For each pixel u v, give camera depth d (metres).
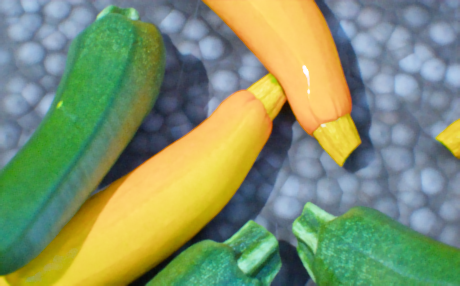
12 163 0.594
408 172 0.679
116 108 0.624
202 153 0.636
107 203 0.617
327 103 0.665
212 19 0.722
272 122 0.692
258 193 0.672
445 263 0.580
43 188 0.584
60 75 0.704
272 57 0.678
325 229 0.615
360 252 0.600
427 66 0.710
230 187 0.643
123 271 0.614
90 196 0.626
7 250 0.570
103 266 0.607
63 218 0.593
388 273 0.591
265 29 0.677
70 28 0.718
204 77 0.705
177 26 0.720
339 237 0.608
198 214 0.630
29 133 0.687
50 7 0.724
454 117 0.695
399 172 0.679
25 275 0.599
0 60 0.707
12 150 0.682
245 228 0.632
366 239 0.602
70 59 0.655
